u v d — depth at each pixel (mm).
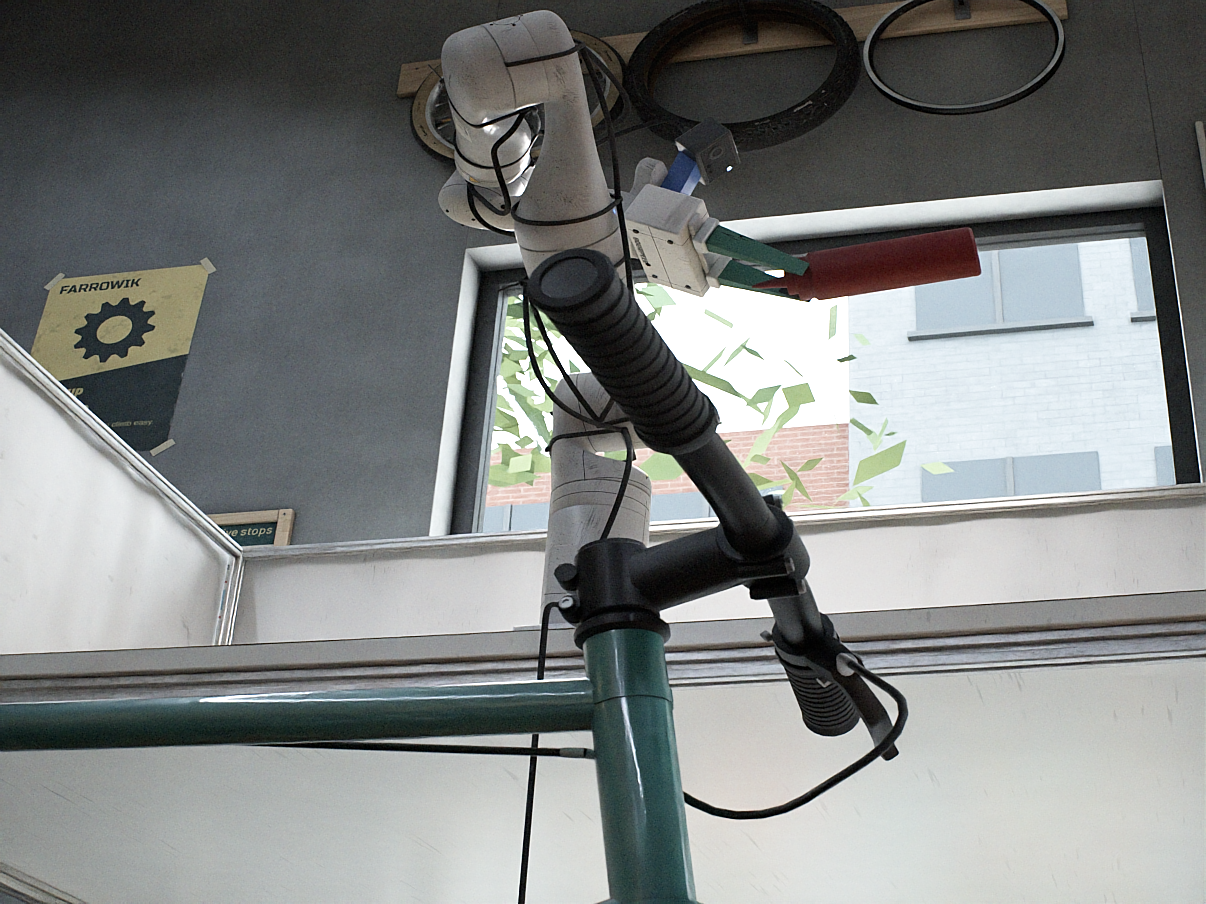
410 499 3984
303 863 2494
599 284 730
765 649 1711
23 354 2854
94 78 4987
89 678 1876
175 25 5021
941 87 4232
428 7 4800
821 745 1956
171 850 2475
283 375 4254
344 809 2250
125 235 4627
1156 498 3091
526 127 1892
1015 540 3134
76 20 5147
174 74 4910
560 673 1757
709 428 822
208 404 4264
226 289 4440
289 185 4574
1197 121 4006
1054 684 1773
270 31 4905
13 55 5136
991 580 3104
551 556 1831
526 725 920
